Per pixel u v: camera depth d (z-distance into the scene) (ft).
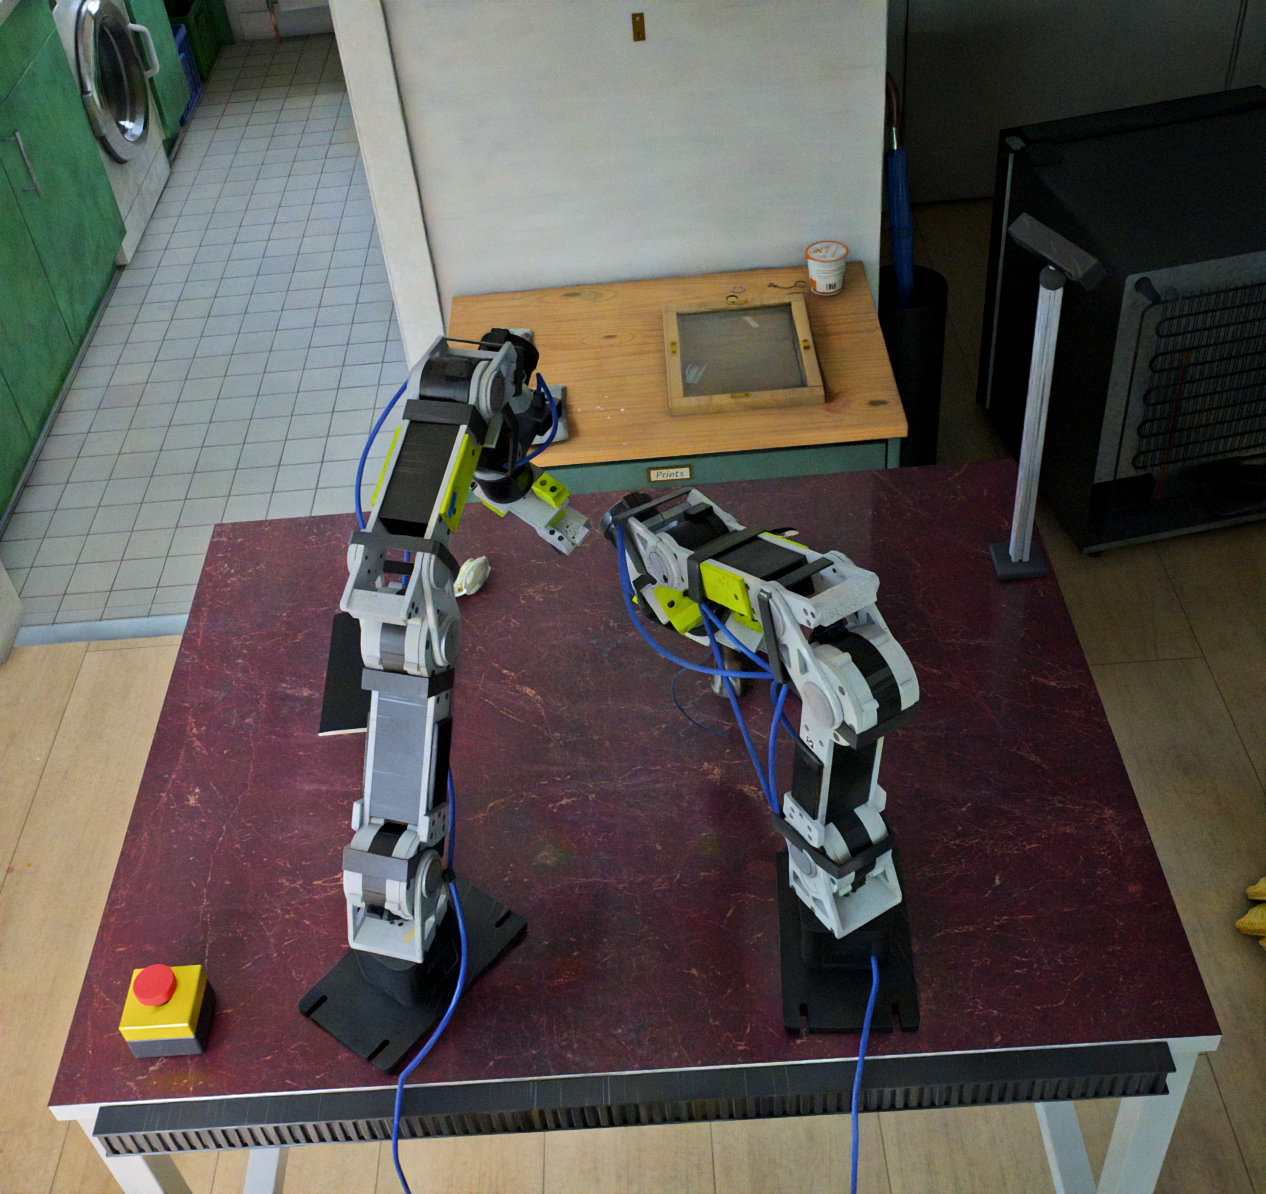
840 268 7.757
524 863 5.216
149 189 14.901
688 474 7.178
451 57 7.379
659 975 4.826
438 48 7.348
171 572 10.724
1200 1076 7.132
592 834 5.284
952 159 13.374
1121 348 8.755
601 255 8.126
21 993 8.127
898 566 6.186
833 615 3.856
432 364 4.558
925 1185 6.863
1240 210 8.829
